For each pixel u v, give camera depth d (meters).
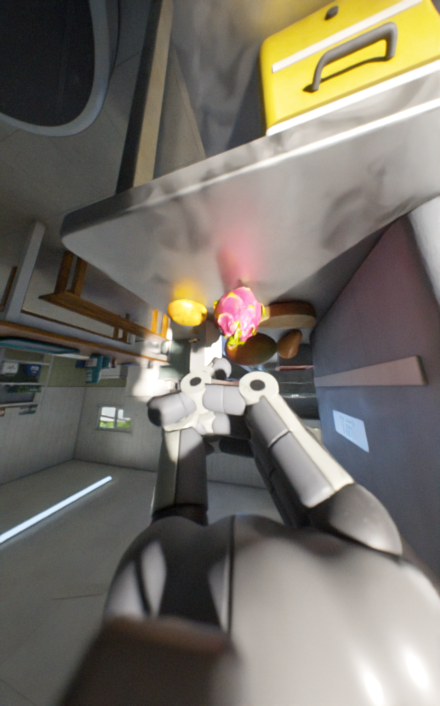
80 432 4.689
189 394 0.109
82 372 4.942
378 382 0.198
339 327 0.303
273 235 0.183
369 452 0.234
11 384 3.352
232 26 0.413
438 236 0.138
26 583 1.673
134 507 2.728
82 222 0.174
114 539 2.155
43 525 2.375
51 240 1.280
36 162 0.836
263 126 0.386
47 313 2.544
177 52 0.444
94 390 4.885
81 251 0.205
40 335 1.084
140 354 1.899
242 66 0.464
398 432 0.177
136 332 1.970
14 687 1.093
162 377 3.701
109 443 4.357
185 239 0.188
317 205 0.153
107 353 1.666
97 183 0.922
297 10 0.395
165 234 0.182
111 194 0.975
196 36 0.424
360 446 0.257
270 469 0.098
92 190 0.955
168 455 0.106
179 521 0.072
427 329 0.139
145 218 0.165
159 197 0.149
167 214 0.161
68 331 1.264
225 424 0.123
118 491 3.147
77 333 1.322
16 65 0.438
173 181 0.148
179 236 0.184
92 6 0.371
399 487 0.181
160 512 0.086
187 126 0.721
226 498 2.945
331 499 0.059
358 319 0.238
